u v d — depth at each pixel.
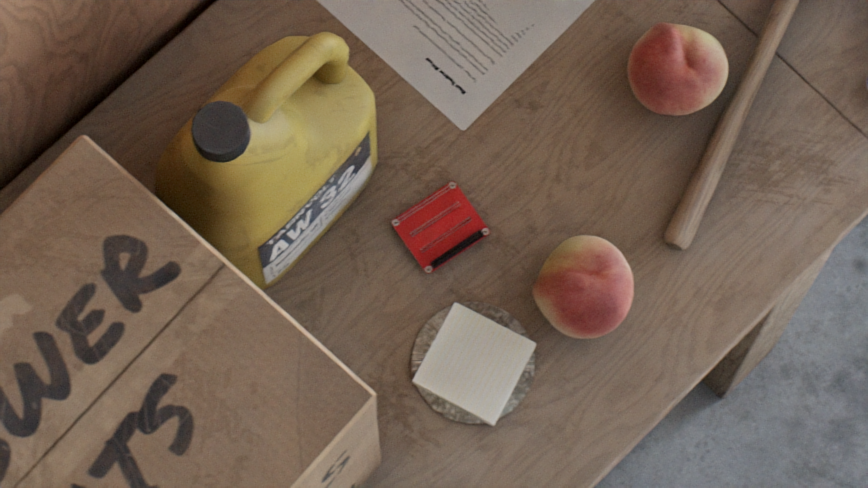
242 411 1.854
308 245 2.139
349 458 1.937
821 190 2.182
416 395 2.119
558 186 2.182
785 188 2.182
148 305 1.880
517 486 2.094
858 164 2.190
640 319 2.142
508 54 2.223
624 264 2.098
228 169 1.925
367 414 1.872
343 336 2.137
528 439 2.107
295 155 1.977
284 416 1.853
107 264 1.891
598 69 2.219
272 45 2.052
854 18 2.236
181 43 2.226
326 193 2.061
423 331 2.135
